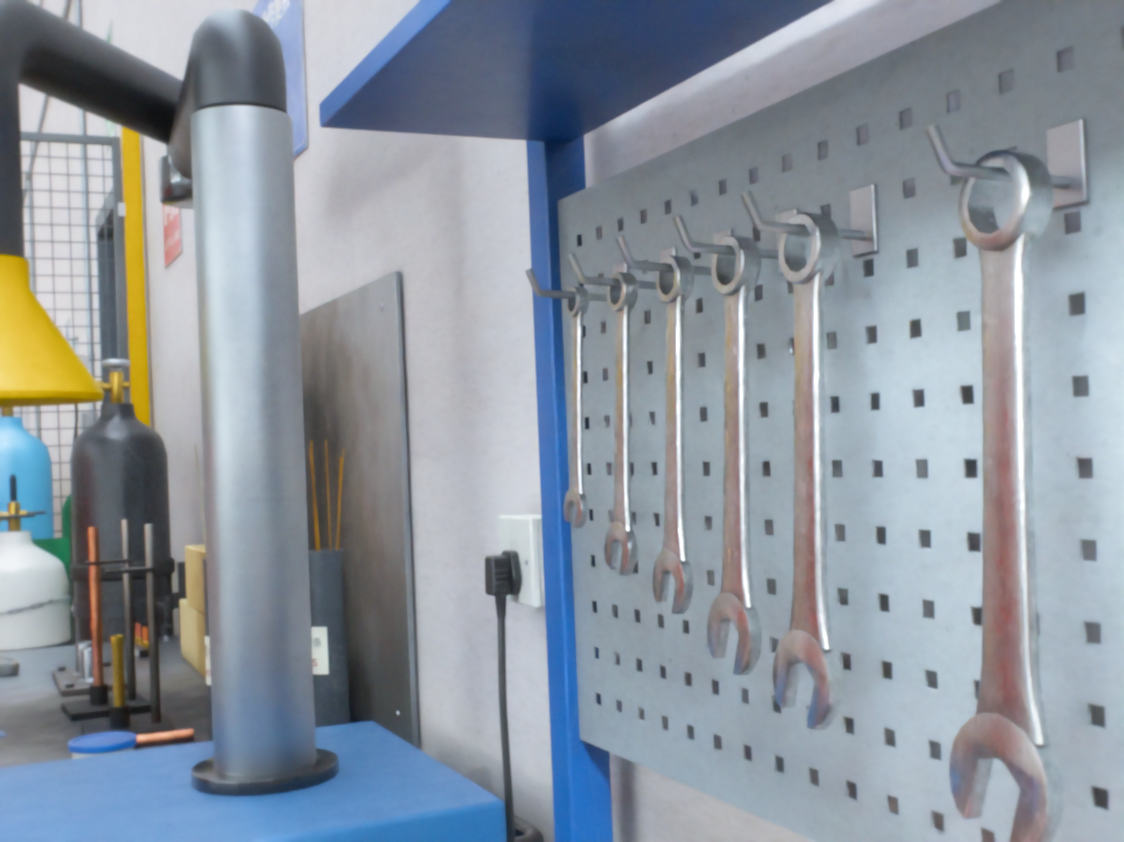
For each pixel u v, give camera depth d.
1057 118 0.621
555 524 1.135
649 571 1.005
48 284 8.305
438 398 1.600
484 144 1.437
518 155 1.351
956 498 0.692
